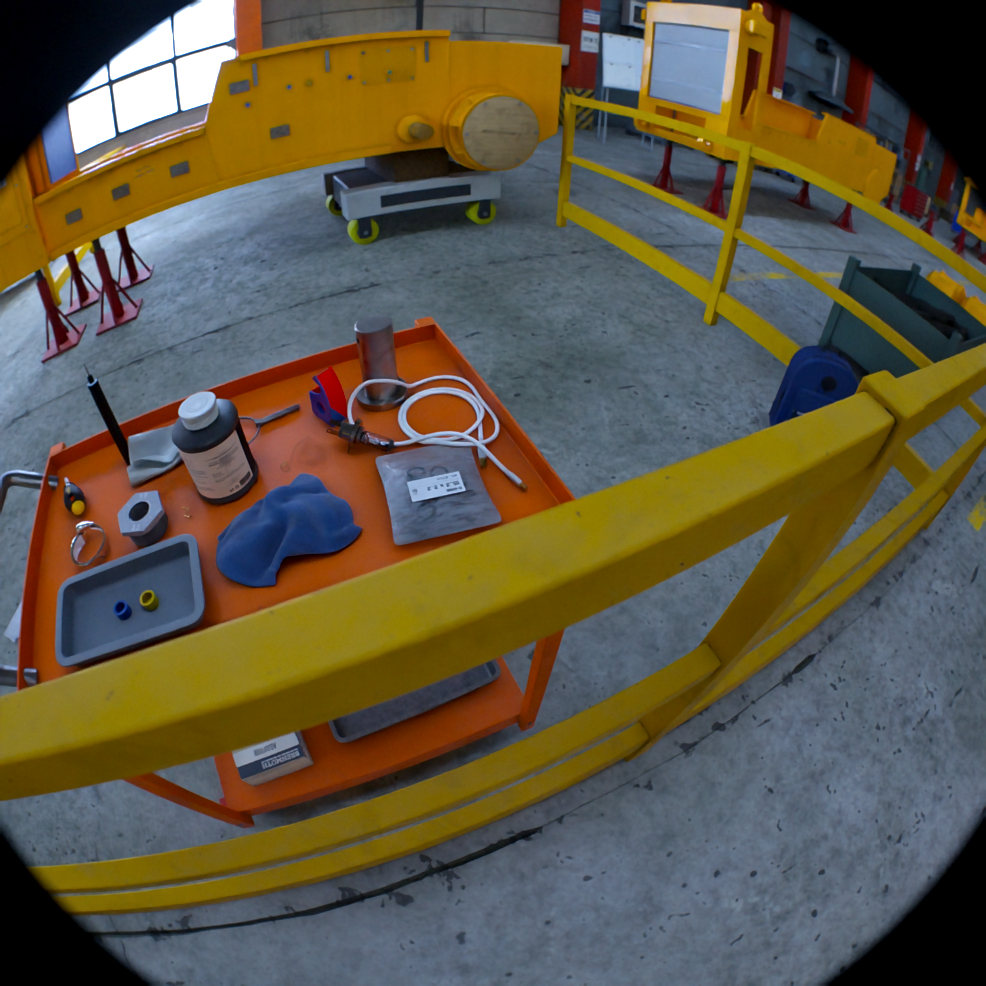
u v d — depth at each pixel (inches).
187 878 18.85
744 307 92.30
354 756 38.48
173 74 189.17
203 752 8.81
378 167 128.84
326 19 206.82
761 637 27.17
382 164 124.59
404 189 120.00
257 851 20.46
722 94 124.16
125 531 20.56
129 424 26.55
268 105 85.53
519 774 24.33
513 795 36.81
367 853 33.08
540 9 246.70
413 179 121.81
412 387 28.96
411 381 30.07
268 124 89.38
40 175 87.23
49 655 17.34
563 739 25.53
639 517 10.78
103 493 24.05
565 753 25.14
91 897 25.10
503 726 42.31
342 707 9.69
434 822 35.16
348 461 25.68
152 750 7.96
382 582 9.64
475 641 9.96
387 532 22.84
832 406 13.93
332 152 102.53
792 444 12.56
